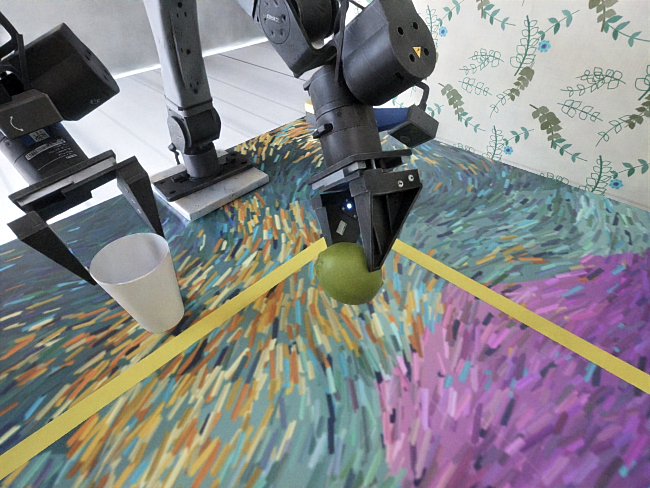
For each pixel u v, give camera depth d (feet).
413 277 1.693
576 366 1.332
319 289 1.657
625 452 1.114
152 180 2.329
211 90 11.726
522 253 1.789
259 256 1.838
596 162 2.066
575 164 2.149
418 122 1.287
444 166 2.449
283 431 1.195
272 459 1.133
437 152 2.600
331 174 1.179
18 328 1.548
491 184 2.263
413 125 1.287
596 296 1.573
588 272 1.680
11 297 1.684
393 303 1.581
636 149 1.906
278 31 1.107
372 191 1.030
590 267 1.703
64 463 1.144
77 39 1.168
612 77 1.828
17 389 1.338
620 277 1.650
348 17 2.752
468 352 1.390
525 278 1.665
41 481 1.109
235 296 1.641
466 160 2.500
